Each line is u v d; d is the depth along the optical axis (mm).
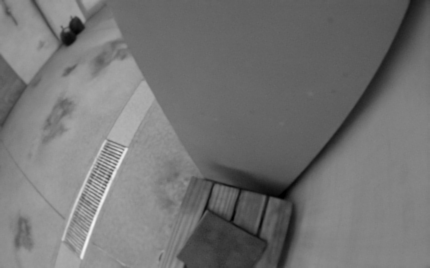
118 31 2325
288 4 188
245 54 280
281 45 244
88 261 848
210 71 338
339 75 245
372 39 173
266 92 338
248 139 514
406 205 129
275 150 519
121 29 300
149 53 341
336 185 357
